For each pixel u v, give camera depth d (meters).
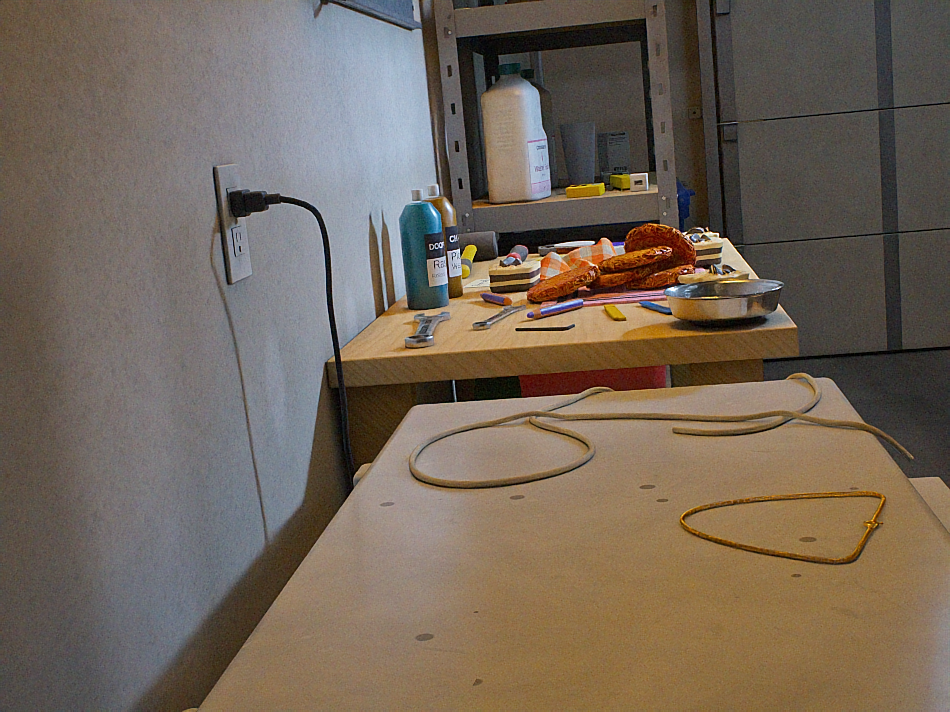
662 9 2.566
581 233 3.309
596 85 5.724
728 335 1.562
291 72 1.564
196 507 1.131
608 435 1.323
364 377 1.622
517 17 2.603
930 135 5.545
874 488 1.067
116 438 0.971
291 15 1.583
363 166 1.951
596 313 1.798
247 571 1.259
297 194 1.551
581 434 1.312
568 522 1.055
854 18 5.488
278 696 0.777
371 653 0.828
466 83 3.319
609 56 5.694
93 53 0.979
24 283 0.842
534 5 2.595
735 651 0.779
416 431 1.420
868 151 5.586
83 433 0.914
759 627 0.810
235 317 1.279
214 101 1.261
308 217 1.596
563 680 0.761
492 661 0.798
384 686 0.777
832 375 5.421
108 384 0.963
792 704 0.704
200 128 1.214
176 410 1.099
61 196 0.906
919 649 0.757
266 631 0.882
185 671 1.077
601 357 1.584
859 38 5.501
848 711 0.690
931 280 5.660
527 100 2.704
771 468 1.152
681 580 0.903
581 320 1.750
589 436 1.327
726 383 1.604
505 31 2.611
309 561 1.019
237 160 1.322
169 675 1.041
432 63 2.744
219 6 1.298
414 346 1.652
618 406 1.448
